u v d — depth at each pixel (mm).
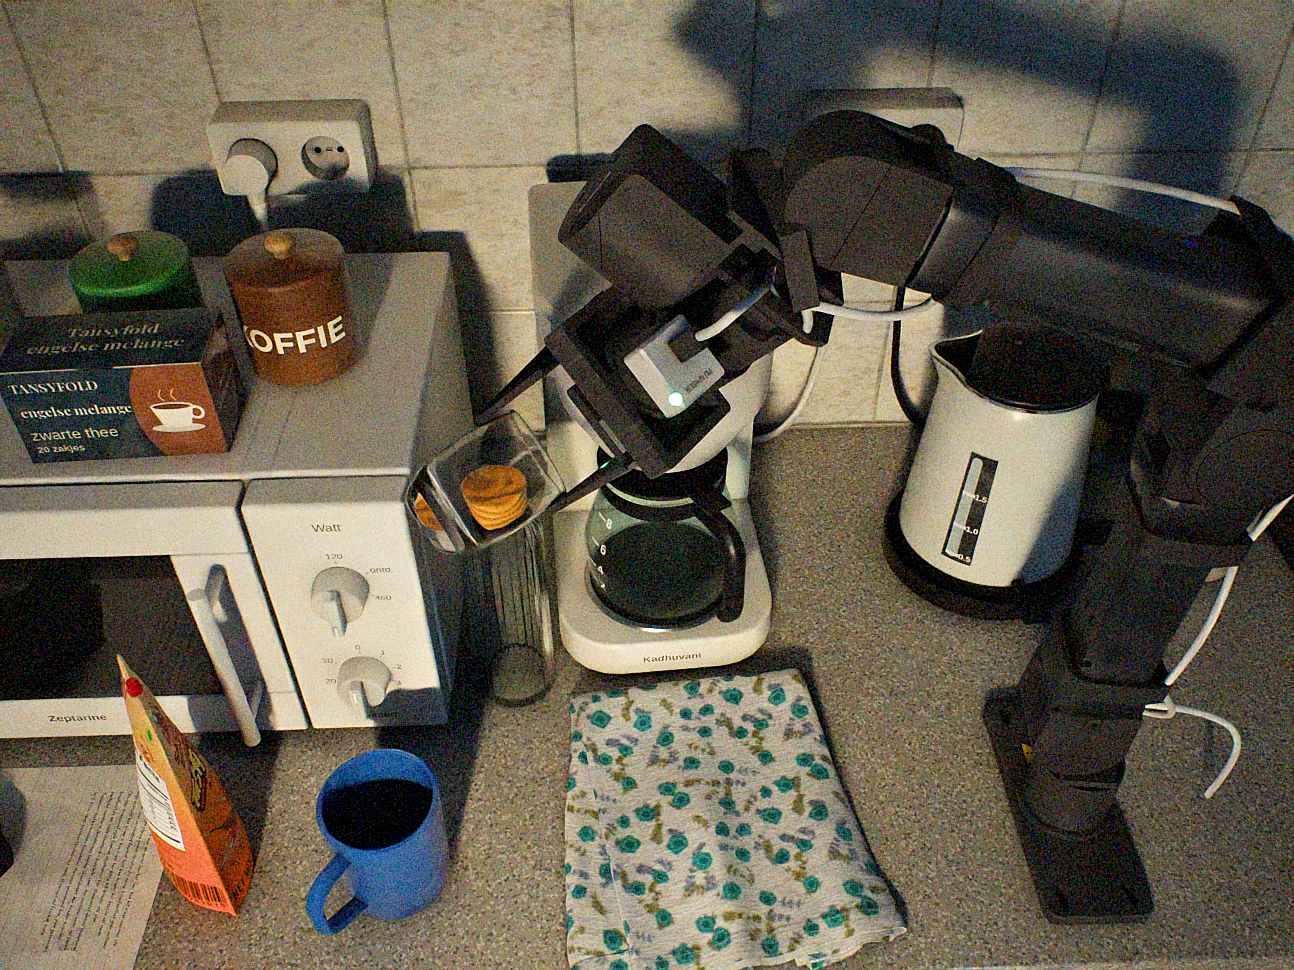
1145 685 723
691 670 970
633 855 830
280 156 949
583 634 945
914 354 1157
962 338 965
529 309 1107
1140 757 901
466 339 1128
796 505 1123
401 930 799
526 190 1023
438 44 934
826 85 968
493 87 960
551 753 908
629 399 627
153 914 809
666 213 529
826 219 532
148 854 844
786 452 1184
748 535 1032
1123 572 677
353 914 778
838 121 539
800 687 931
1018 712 922
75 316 778
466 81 956
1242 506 601
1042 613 960
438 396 902
